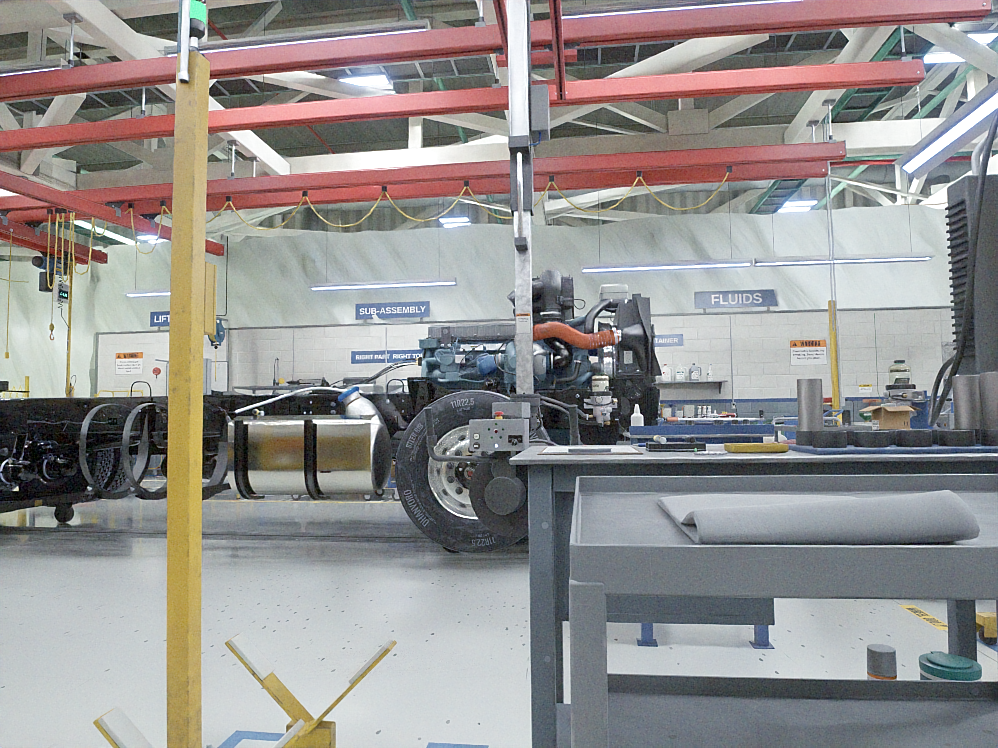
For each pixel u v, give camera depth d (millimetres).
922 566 501
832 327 8177
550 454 1450
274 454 4460
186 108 1950
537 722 1339
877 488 1080
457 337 5147
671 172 7812
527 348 3273
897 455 1258
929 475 1070
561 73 4847
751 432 2767
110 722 1189
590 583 532
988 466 1265
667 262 9605
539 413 3474
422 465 4250
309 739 1640
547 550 1356
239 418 4581
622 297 5182
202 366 1964
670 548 526
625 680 1115
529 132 3317
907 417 3690
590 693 527
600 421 4637
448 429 4246
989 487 1057
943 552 500
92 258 10011
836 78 5462
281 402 5153
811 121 7654
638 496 1094
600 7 5250
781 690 1081
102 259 10221
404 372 11261
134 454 6740
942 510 636
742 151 7199
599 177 7920
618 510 935
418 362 5221
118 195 8156
